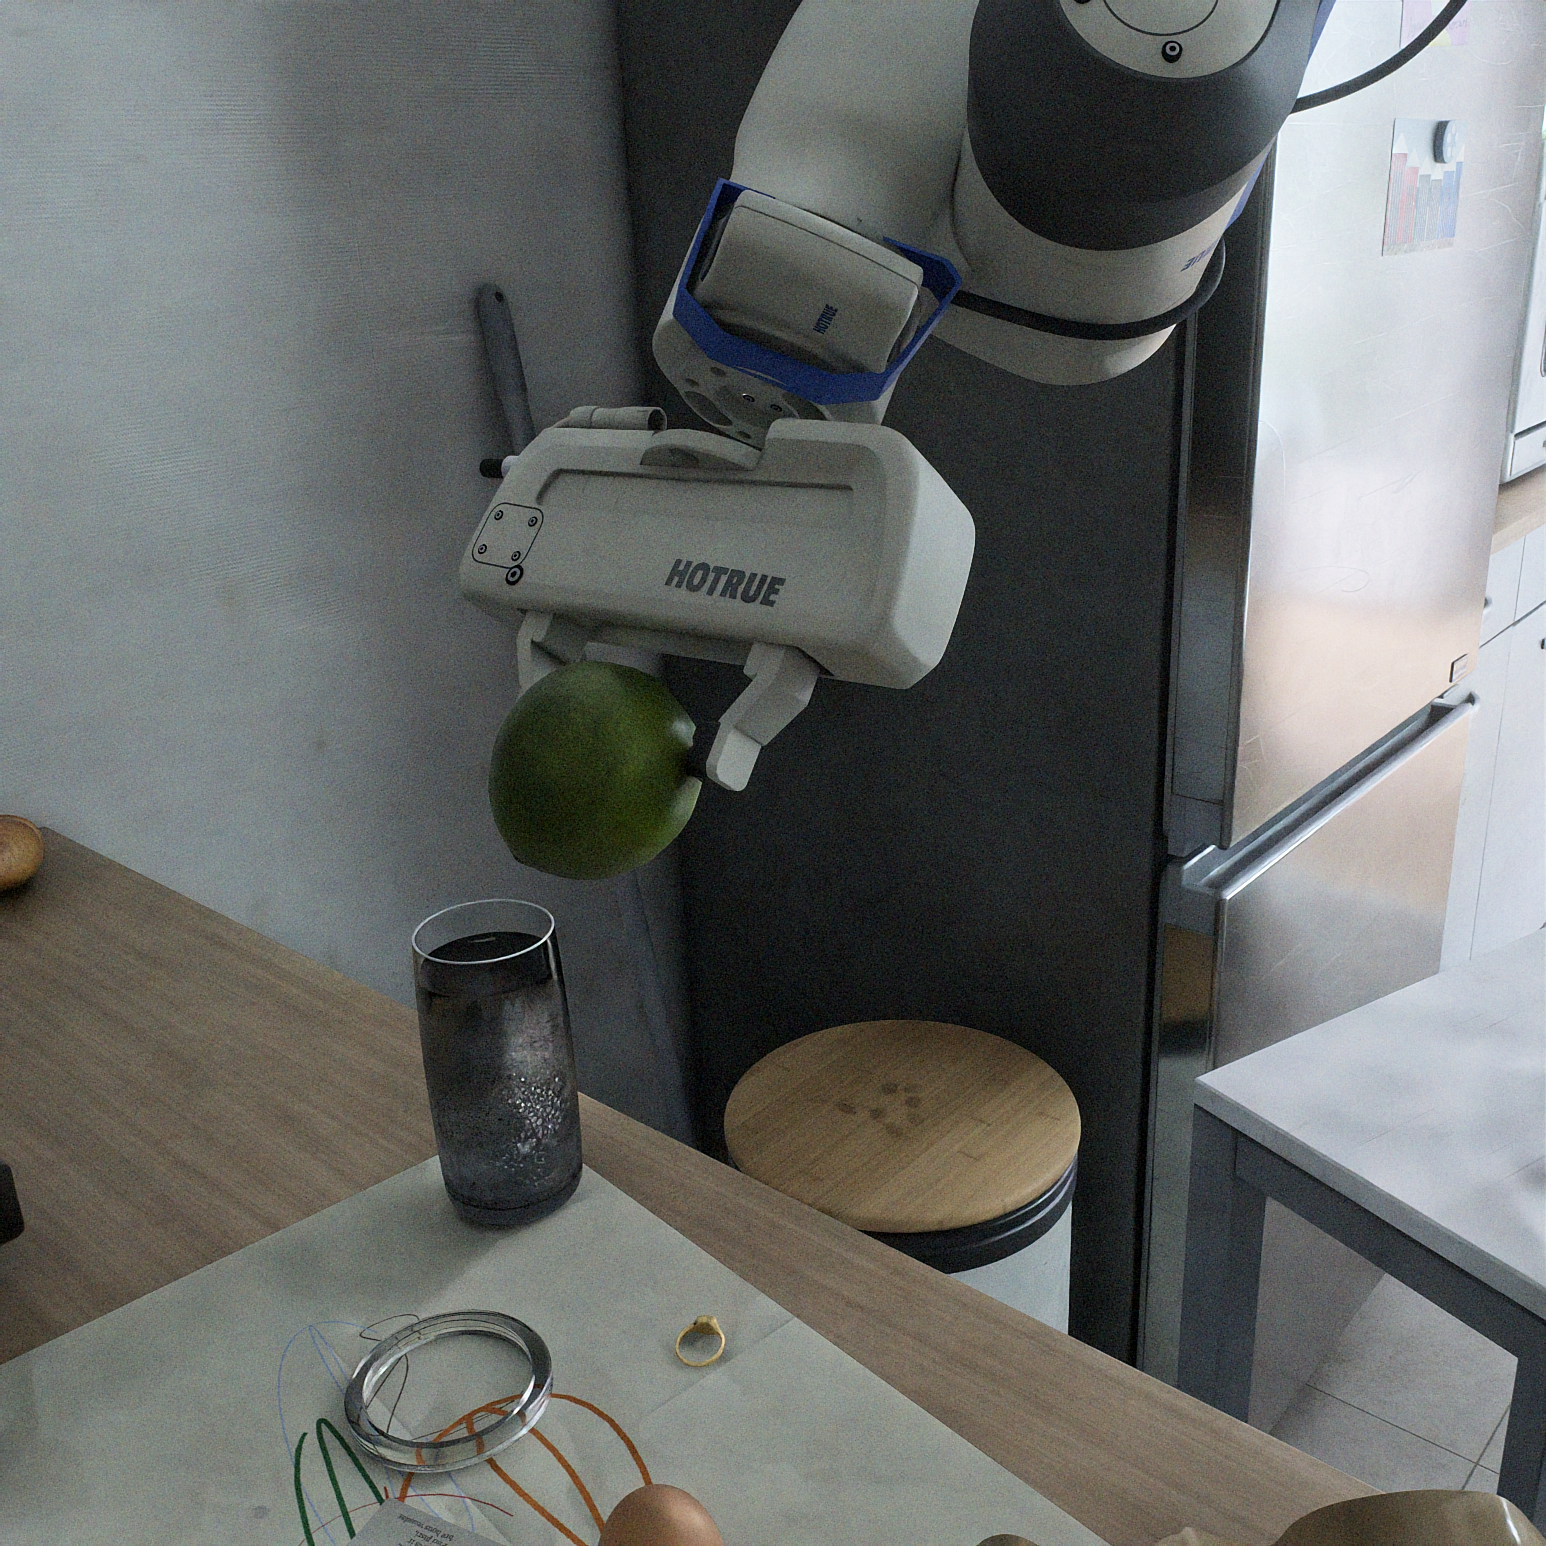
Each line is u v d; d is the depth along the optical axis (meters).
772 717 0.500
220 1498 0.559
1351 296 1.212
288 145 1.228
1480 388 1.486
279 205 1.233
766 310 0.503
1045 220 0.484
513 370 1.397
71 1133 0.788
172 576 1.229
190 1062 0.848
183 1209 0.723
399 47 1.284
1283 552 1.214
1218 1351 0.856
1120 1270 1.471
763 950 1.678
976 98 0.469
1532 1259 0.674
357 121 1.269
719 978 1.743
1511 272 1.485
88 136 1.112
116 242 1.143
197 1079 0.831
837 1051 1.401
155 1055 0.857
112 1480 0.569
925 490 0.477
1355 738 1.423
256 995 0.917
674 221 1.448
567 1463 0.567
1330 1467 0.549
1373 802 1.498
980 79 0.467
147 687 1.232
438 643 1.440
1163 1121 1.384
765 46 1.320
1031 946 1.424
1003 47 0.459
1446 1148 0.752
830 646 0.476
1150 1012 1.370
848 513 0.492
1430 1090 0.799
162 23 1.135
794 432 0.500
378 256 1.310
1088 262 0.501
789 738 1.553
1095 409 1.215
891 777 1.477
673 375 0.572
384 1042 0.859
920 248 0.546
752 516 0.514
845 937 1.586
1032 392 1.248
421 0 1.291
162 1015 0.900
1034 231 0.494
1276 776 1.298
